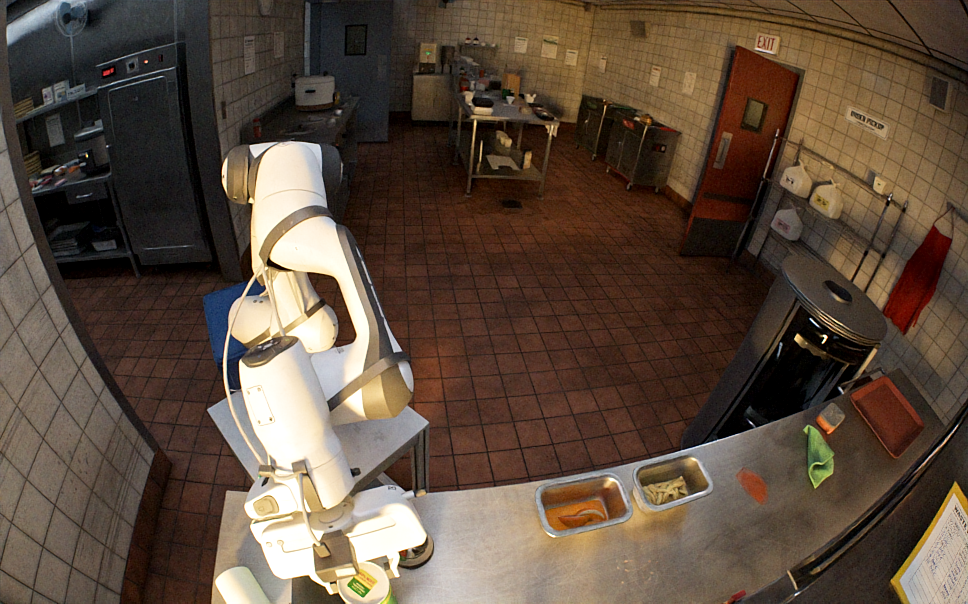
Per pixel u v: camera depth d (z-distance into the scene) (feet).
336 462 1.267
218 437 5.275
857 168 7.077
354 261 1.617
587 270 10.388
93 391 3.131
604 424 6.412
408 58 20.594
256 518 1.233
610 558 1.988
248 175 1.782
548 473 5.596
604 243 11.772
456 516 2.183
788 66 8.651
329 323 2.547
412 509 1.376
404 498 1.402
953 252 4.447
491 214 12.543
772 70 8.307
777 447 2.644
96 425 3.081
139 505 3.570
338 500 1.230
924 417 2.762
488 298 8.983
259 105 8.876
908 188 5.566
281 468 1.171
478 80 19.974
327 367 1.468
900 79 5.003
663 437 6.217
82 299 7.149
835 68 6.973
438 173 15.188
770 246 10.706
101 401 3.260
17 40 4.518
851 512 2.015
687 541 2.051
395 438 3.229
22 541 1.389
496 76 20.331
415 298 8.729
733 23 10.425
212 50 5.695
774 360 4.101
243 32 6.926
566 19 20.368
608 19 18.904
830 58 7.030
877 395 3.109
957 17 1.833
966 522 0.626
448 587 1.811
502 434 6.126
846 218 7.689
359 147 17.460
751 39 9.845
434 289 9.061
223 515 1.898
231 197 1.907
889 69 5.235
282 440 1.163
